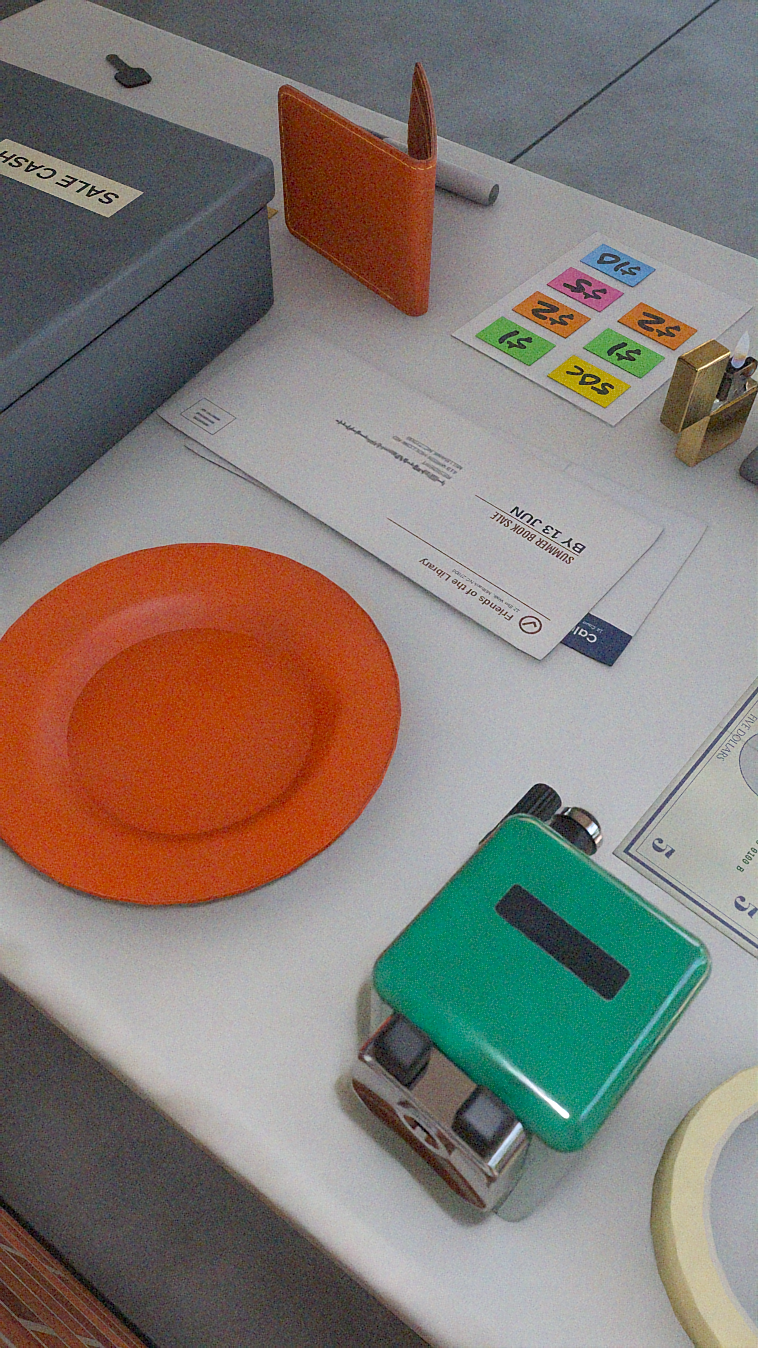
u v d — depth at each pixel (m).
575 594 0.469
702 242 0.638
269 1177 0.335
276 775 0.410
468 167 0.683
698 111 2.222
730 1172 0.335
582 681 0.446
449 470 0.513
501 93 2.254
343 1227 0.325
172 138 0.532
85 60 0.759
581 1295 0.314
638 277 0.612
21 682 0.417
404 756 0.423
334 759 0.400
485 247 0.631
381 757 0.397
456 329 0.584
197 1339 0.932
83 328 0.461
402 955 0.257
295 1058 0.353
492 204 0.658
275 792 0.405
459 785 0.415
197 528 0.493
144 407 0.528
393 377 0.555
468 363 0.567
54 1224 0.983
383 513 0.496
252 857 0.374
